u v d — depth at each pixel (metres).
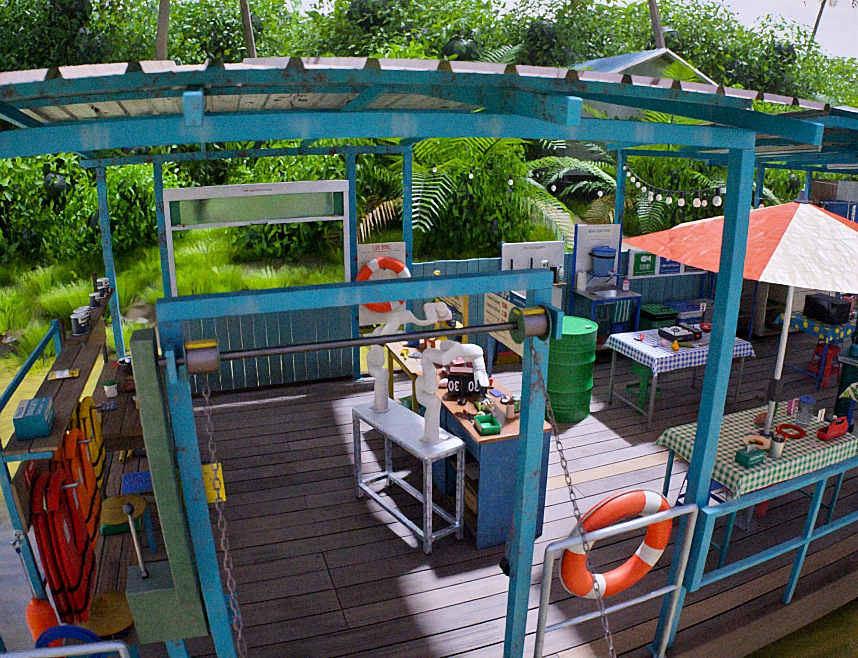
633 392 6.171
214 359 1.770
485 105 2.174
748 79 23.160
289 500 4.630
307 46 22.461
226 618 2.144
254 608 3.482
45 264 11.255
